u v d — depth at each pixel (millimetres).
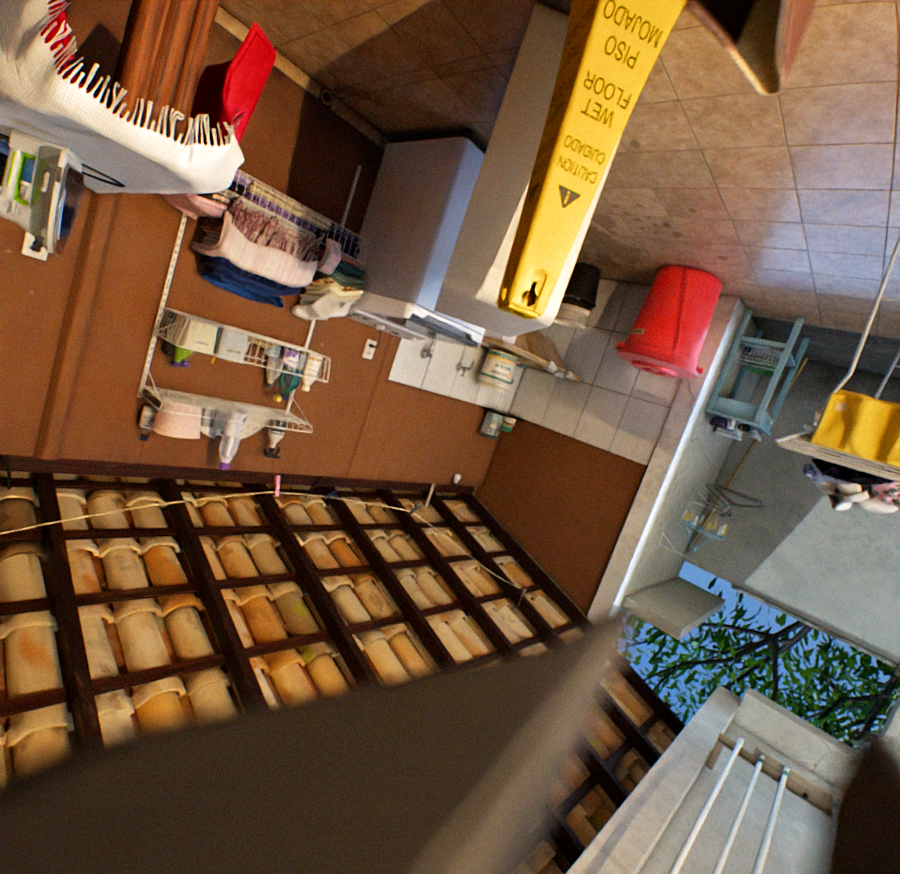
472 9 1563
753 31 293
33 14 852
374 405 3319
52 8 867
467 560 3753
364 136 2627
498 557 4135
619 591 3649
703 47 1408
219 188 1170
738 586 4462
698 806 2403
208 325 2113
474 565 3725
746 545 4456
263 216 2097
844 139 1574
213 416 2261
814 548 4140
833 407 1647
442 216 2358
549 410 4184
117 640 1934
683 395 3499
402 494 4039
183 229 2169
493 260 1513
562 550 3985
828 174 1773
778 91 307
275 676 2134
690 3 267
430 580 3298
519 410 4376
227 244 2012
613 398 3837
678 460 3594
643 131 1893
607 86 1136
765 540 4367
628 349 3260
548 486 4126
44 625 1762
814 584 4115
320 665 2272
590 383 3972
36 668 1633
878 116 1431
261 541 2717
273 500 2903
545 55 1425
